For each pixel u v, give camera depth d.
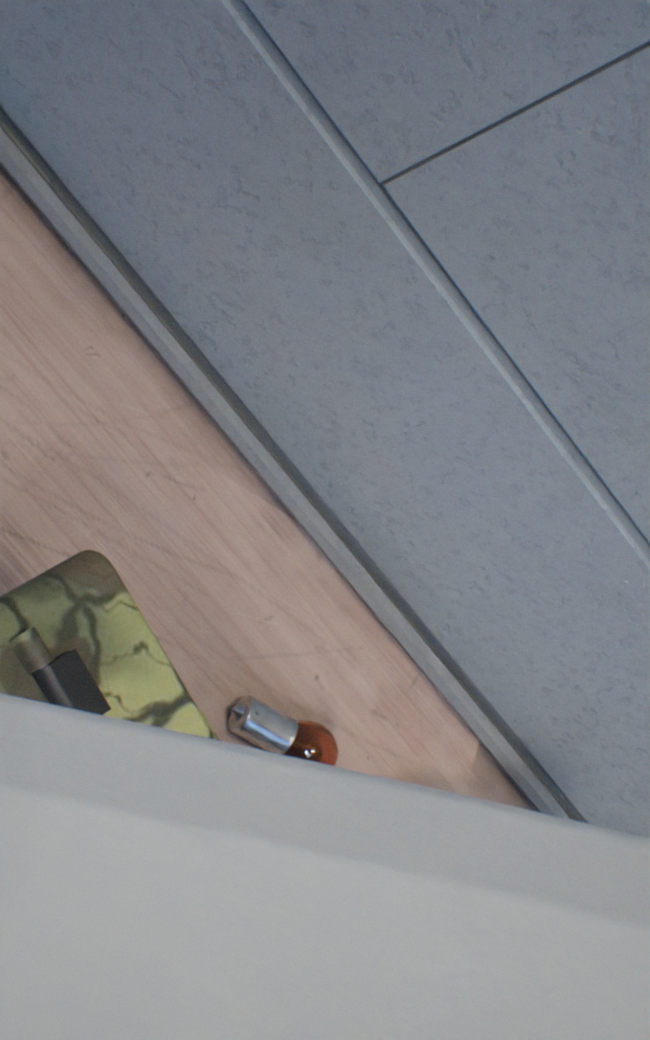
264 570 0.709
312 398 0.690
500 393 0.636
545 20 0.524
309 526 0.716
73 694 0.511
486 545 0.695
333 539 0.719
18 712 0.050
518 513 0.673
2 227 0.666
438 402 0.655
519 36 0.532
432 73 0.557
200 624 0.684
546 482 0.654
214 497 0.701
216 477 0.704
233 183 0.634
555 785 0.782
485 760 0.762
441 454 0.673
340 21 0.562
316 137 0.600
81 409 0.671
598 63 0.524
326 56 0.574
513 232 0.583
